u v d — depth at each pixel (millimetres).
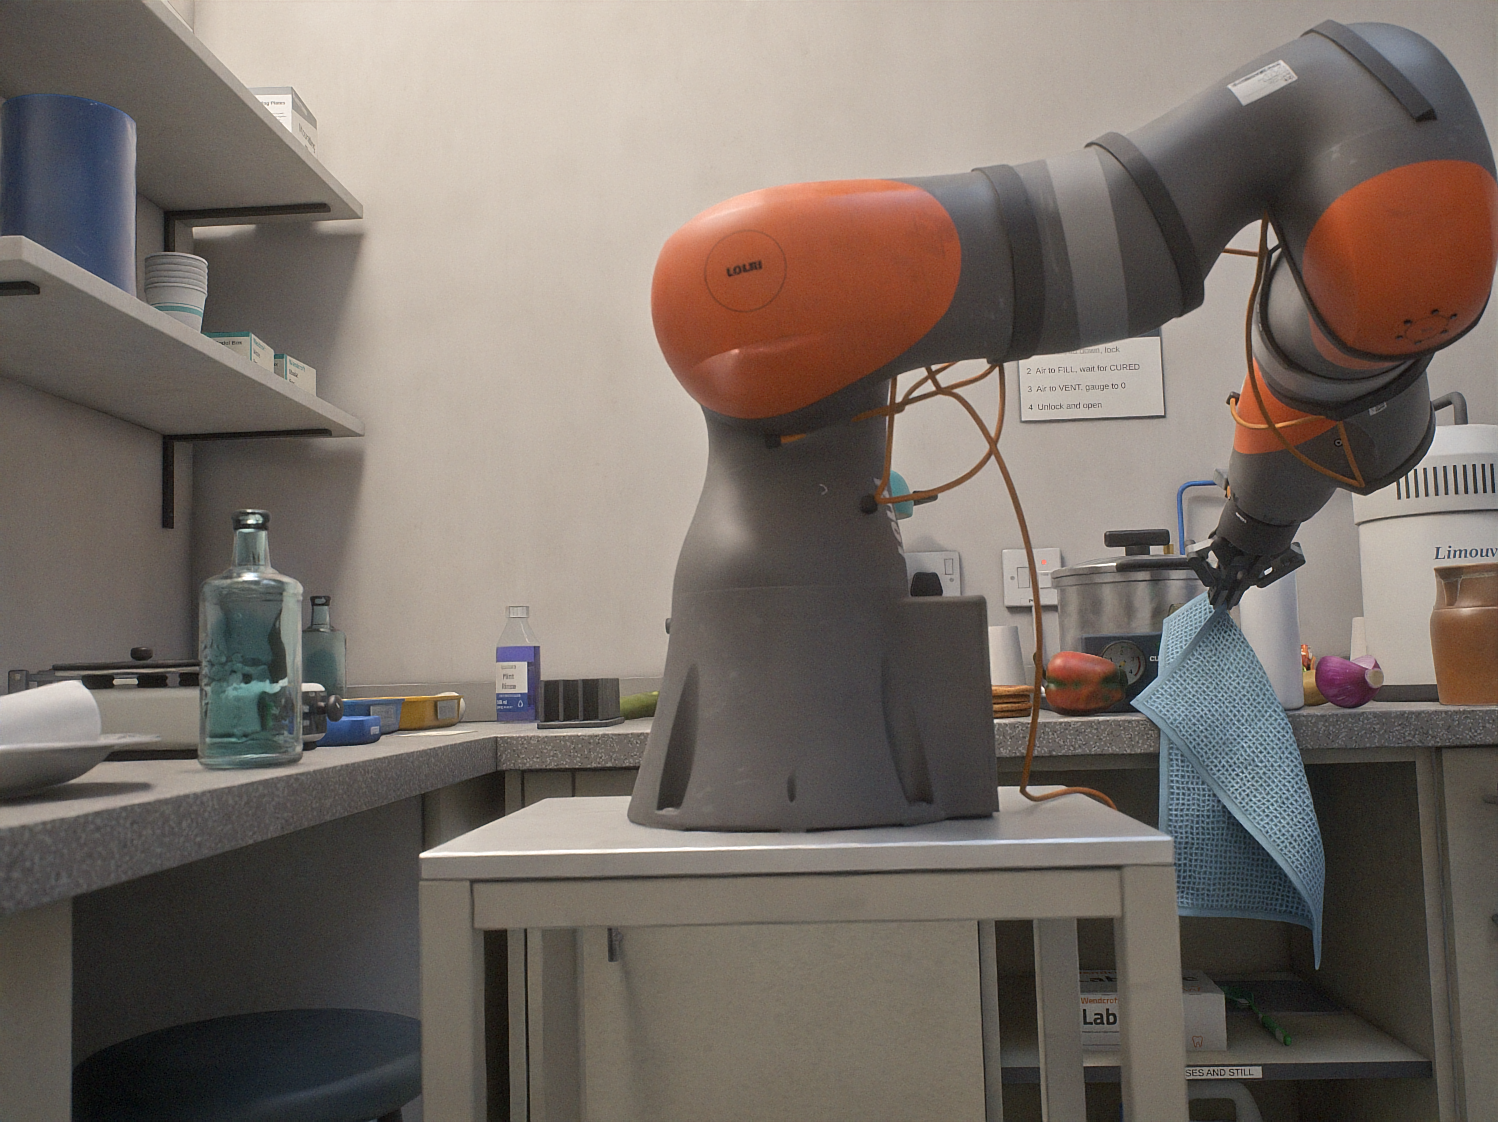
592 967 1545
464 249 2149
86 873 680
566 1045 1140
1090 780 2012
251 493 2138
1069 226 914
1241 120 919
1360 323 912
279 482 2136
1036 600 964
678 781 936
